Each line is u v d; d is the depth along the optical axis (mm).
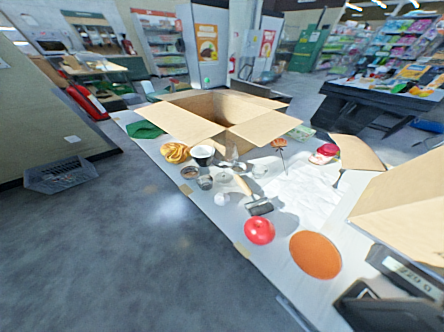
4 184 1262
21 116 1048
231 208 429
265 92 1361
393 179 371
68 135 1306
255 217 354
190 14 2467
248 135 389
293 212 424
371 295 281
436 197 221
